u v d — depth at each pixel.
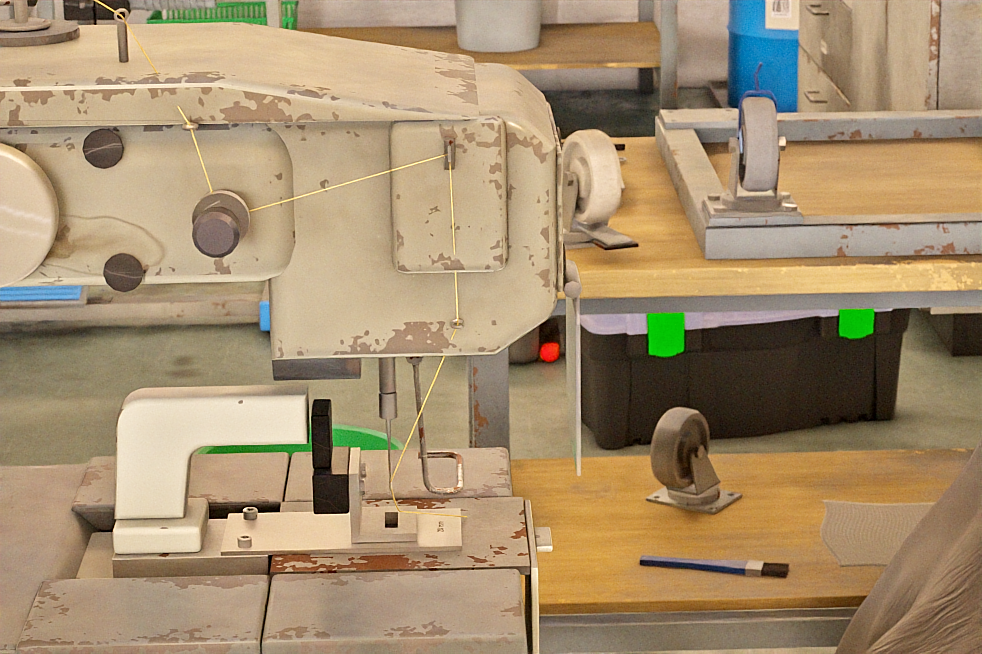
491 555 1.056
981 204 2.894
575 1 6.861
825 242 2.669
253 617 0.995
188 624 0.989
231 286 4.982
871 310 4.001
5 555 1.070
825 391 4.061
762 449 3.976
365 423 4.134
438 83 1.021
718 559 2.952
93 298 4.699
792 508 3.113
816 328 4.008
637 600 2.835
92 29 1.072
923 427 4.068
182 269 0.981
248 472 1.162
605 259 2.679
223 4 6.526
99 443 4.057
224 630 0.983
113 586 1.029
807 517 3.082
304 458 1.180
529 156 0.977
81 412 4.215
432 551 1.062
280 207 0.976
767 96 6.502
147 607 1.007
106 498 1.131
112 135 0.961
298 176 0.977
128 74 0.967
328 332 0.995
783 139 2.641
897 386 4.097
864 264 2.642
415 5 6.853
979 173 3.049
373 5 6.850
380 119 0.960
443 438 4.053
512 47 6.373
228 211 0.940
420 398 1.040
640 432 3.995
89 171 0.967
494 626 0.983
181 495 1.066
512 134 0.975
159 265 0.980
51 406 4.249
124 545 1.061
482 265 0.978
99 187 0.968
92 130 0.970
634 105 6.704
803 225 2.663
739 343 3.970
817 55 5.590
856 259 2.662
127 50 0.992
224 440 1.059
